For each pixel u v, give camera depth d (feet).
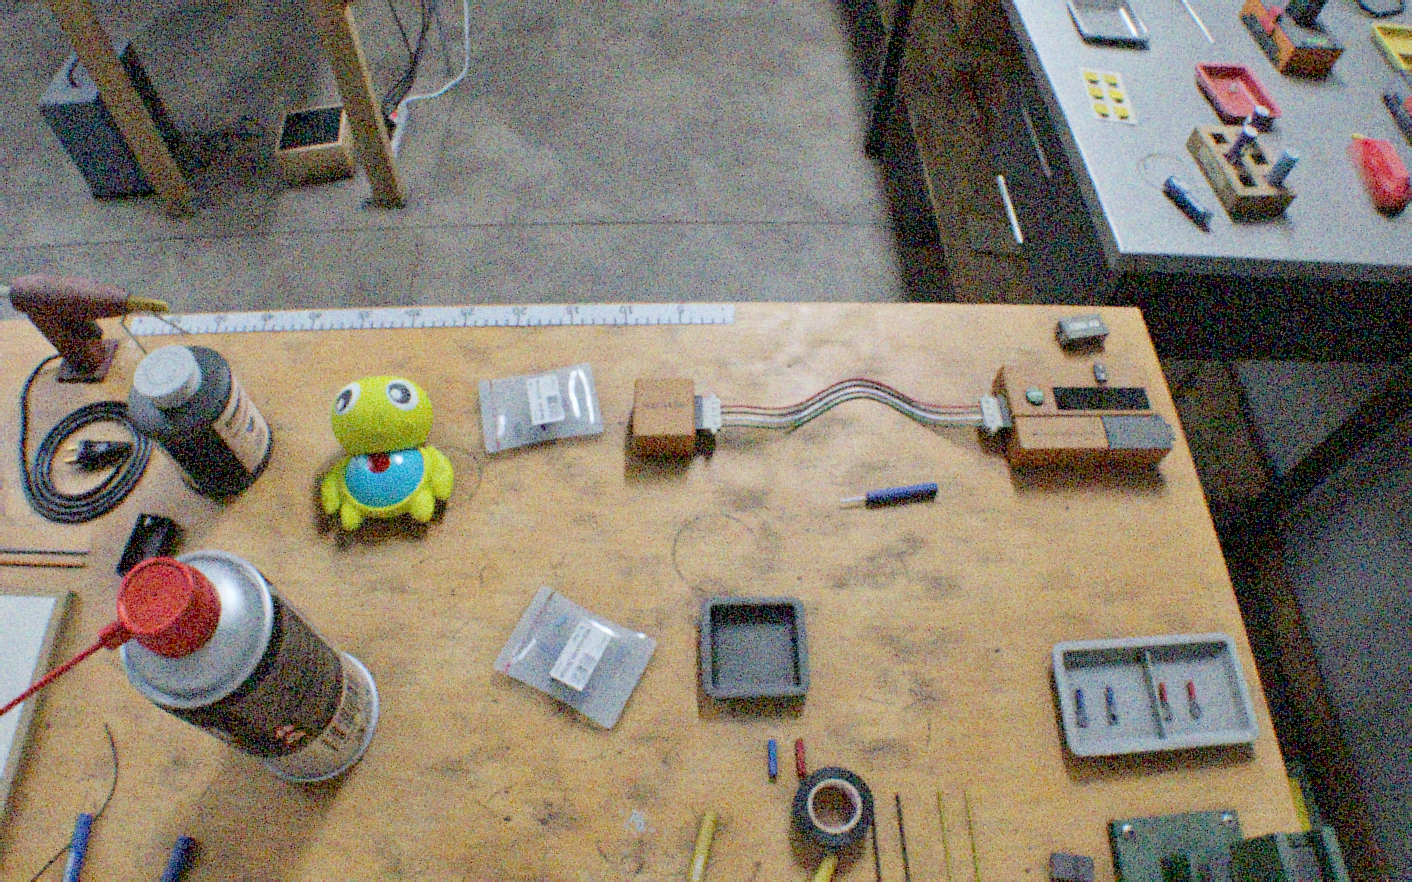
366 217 6.990
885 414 2.543
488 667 2.138
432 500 2.314
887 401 2.567
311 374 2.585
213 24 8.530
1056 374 2.501
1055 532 2.354
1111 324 2.740
